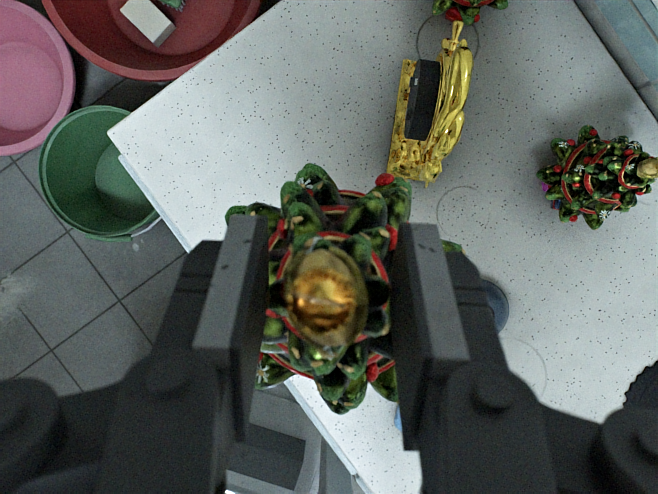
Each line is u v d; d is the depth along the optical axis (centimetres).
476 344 8.8
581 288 55.6
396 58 54.6
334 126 55.0
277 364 19.4
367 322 11.8
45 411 6.9
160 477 6.3
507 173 55.0
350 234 14.2
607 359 55.9
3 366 136.1
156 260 134.1
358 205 14.8
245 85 54.9
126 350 135.5
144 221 110.6
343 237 13.4
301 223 14.0
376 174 55.2
